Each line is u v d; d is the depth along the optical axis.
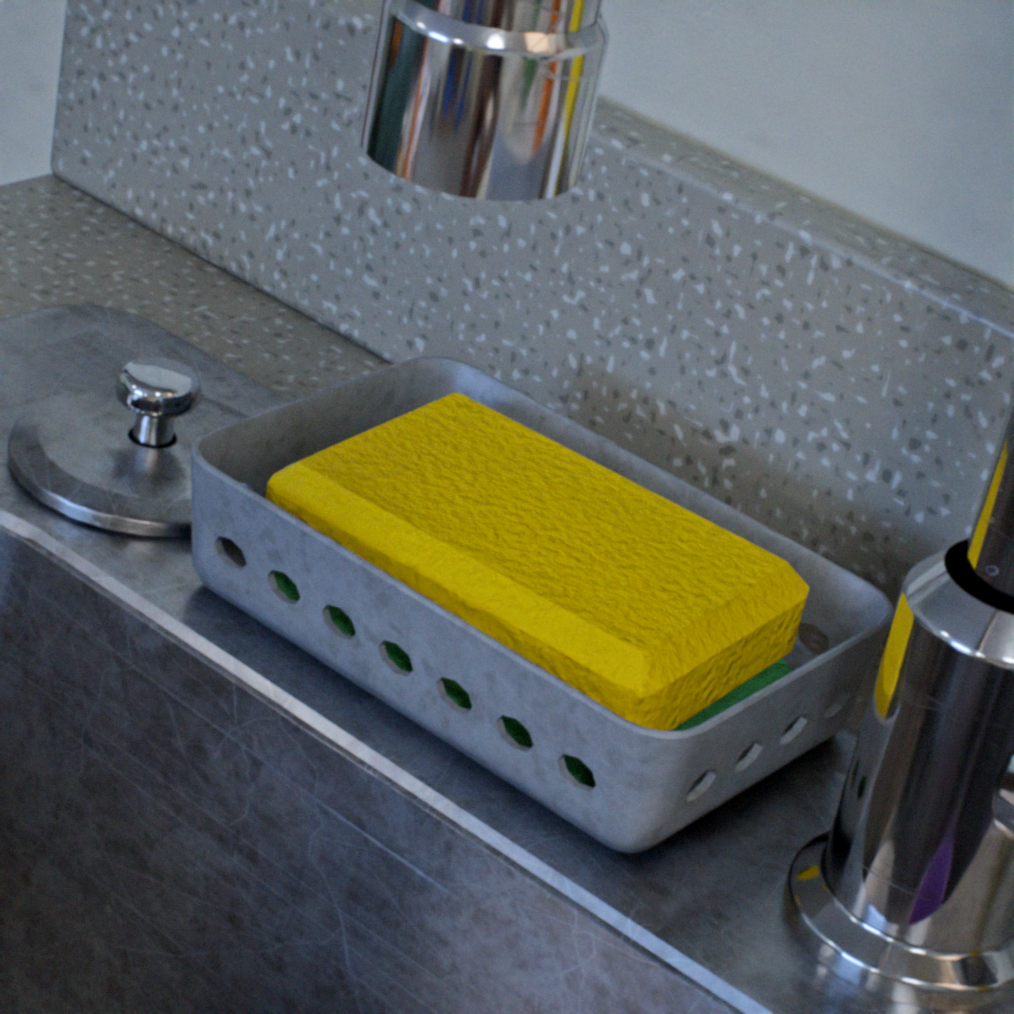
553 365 0.678
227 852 0.587
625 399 0.665
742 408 0.642
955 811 0.497
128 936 0.615
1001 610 0.524
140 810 0.603
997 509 0.483
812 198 0.639
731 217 0.629
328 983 0.575
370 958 0.565
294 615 0.574
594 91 0.293
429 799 0.546
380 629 0.556
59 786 0.619
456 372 0.640
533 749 0.538
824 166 0.634
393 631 0.553
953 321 0.597
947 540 0.614
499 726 0.543
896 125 0.618
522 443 0.603
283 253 0.730
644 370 0.659
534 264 0.673
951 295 0.597
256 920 0.586
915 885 0.507
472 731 0.549
